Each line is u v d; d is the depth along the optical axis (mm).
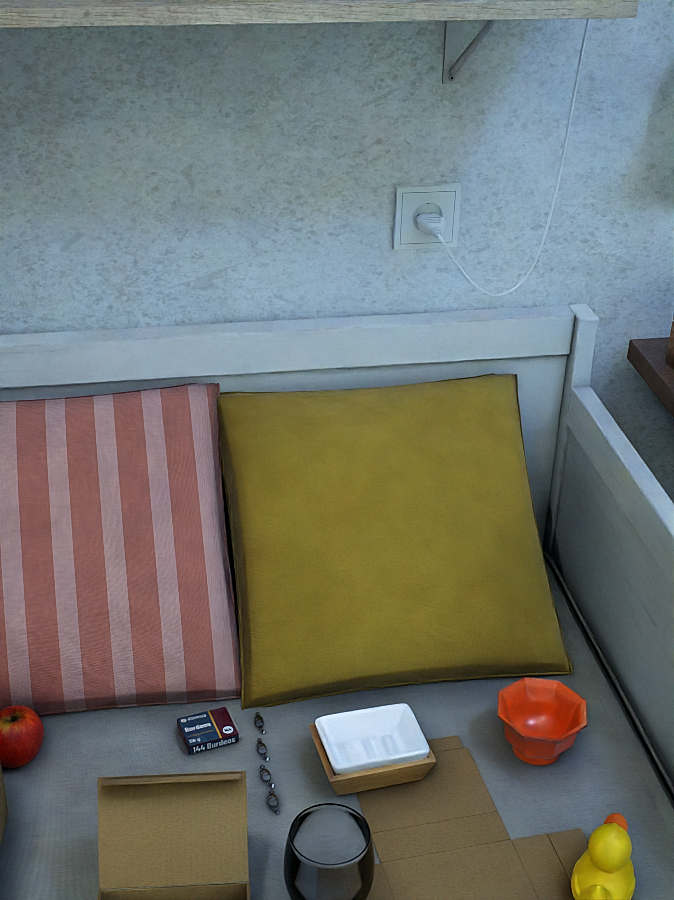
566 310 1771
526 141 1673
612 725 1611
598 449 1711
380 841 1422
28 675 1543
